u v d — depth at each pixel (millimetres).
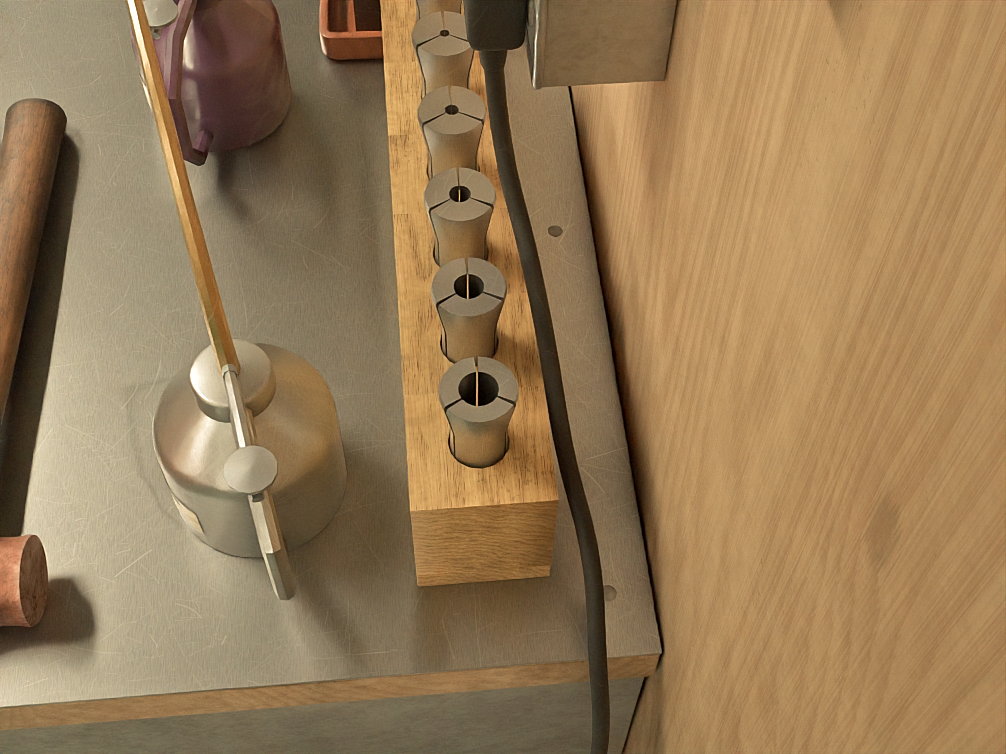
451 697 626
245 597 585
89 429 632
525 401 556
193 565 593
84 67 766
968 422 239
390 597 586
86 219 703
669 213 502
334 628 578
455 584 590
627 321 620
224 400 530
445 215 558
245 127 720
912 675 277
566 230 704
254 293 678
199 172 722
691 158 457
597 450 629
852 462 306
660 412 550
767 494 385
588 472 623
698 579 494
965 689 249
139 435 630
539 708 651
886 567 288
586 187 731
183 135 663
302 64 770
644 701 647
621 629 580
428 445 543
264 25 695
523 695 633
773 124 353
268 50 697
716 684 475
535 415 552
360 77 765
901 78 260
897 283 270
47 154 704
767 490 385
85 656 569
